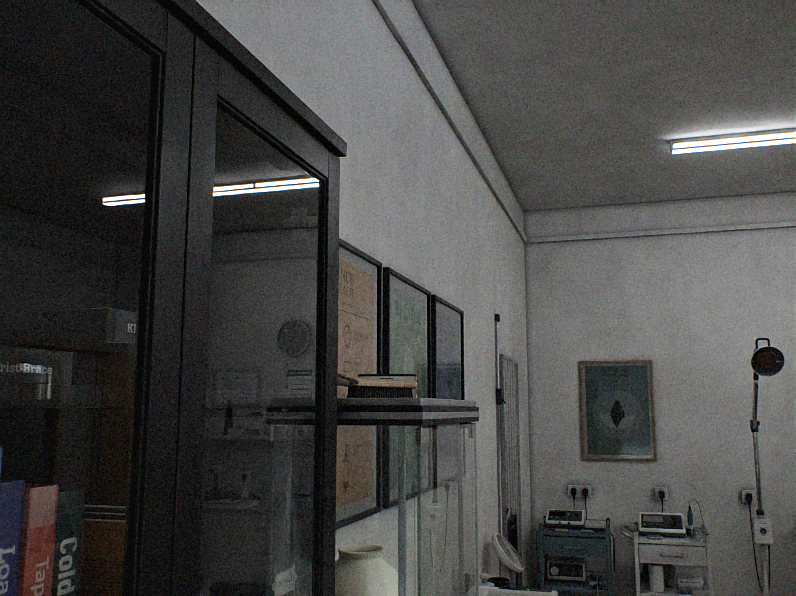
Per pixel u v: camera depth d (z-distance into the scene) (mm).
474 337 3686
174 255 697
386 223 2377
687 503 5163
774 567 4957
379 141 2343
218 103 801
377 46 2365
